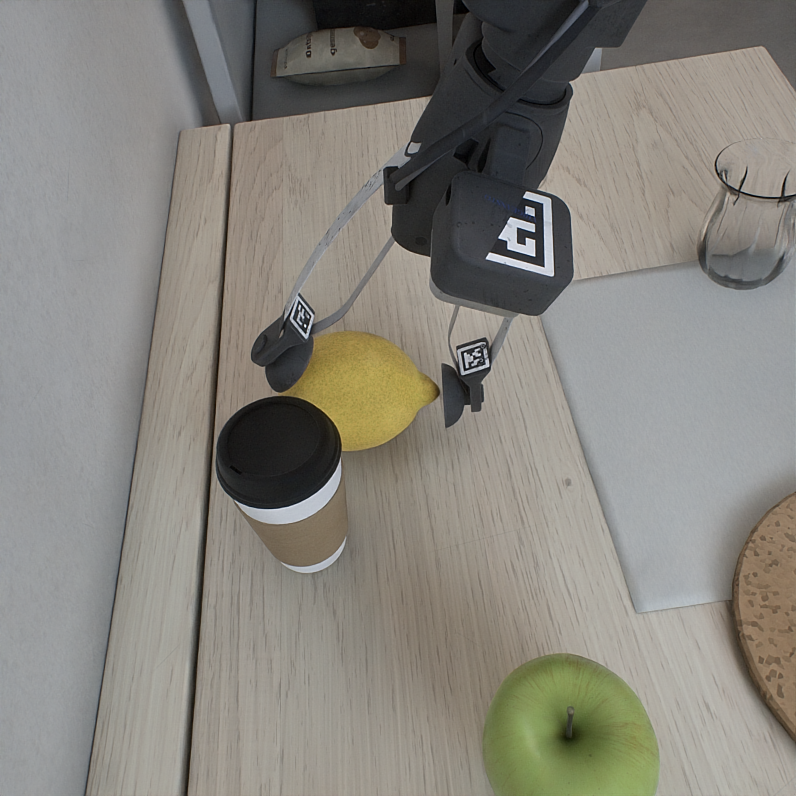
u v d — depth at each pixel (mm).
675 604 460
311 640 468
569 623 460
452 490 520
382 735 432
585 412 547
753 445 519
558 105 347
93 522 483
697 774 408
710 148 704
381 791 416
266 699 450
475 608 470
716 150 702
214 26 835
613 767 330
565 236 337
